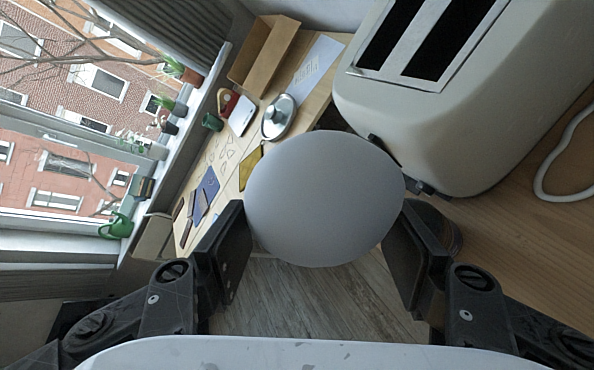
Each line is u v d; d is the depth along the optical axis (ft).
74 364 0.177
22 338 5.279
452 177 0.713
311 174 0.242
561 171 0.763
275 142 2.742
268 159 0.291
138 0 3.056
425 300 0.236
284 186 0.252
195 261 0.261
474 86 0.462
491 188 0.880
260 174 0.288
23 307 4.884
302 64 2.793
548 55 0.471
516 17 0.442
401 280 0.286
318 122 5.913
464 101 0.471
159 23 3.297
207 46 3.693
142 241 4.860
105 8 2.926
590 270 0.668
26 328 5.190
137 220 4.972
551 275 0.717
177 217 4.453
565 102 0.701
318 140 0.268
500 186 0.863
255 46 3.562
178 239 4.095
